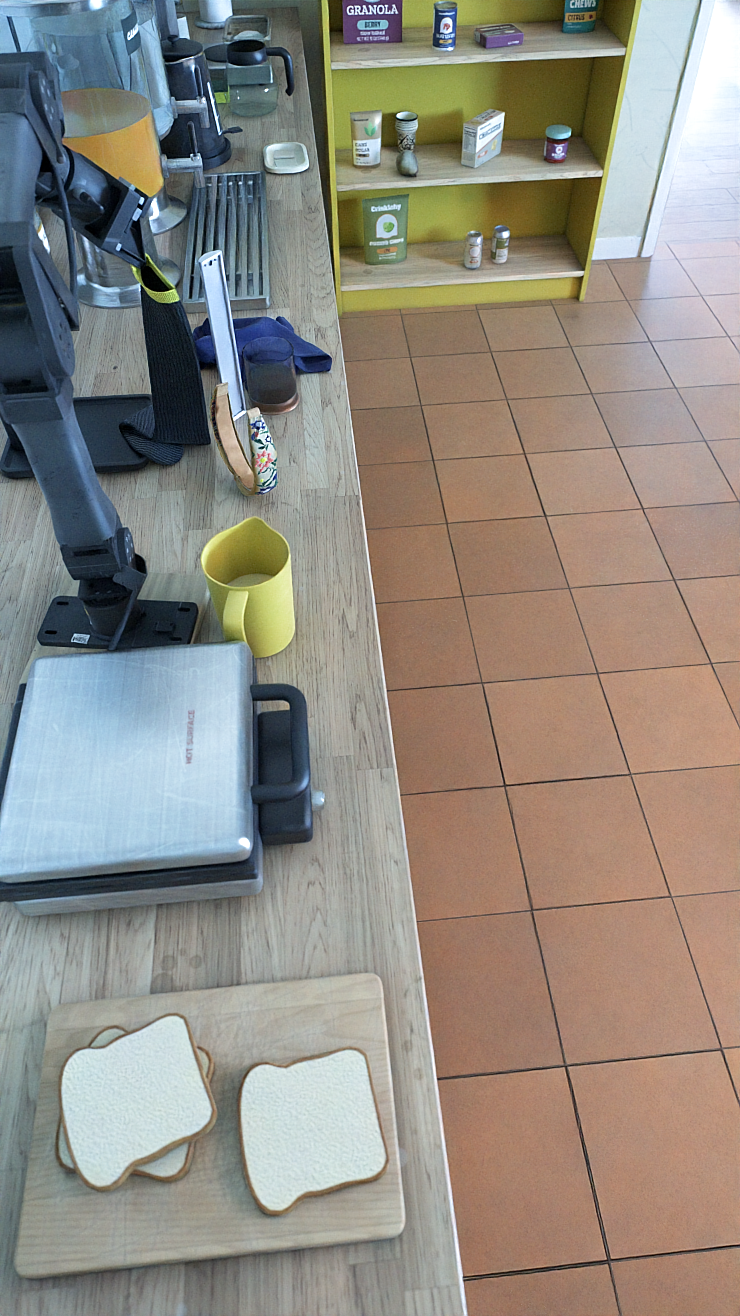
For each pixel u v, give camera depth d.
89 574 0.947
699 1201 1.427
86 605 0.973
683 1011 1.621
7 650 1.037
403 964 0.789
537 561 2.393
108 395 1.375
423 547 2.436
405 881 0.840
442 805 1.908
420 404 2.876
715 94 4.661
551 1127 1.500
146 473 1.248
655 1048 1.580
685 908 1.749
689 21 2.877
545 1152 1.476
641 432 2.761
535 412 2.838
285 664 1.017
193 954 0.798
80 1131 0.663
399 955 0.794
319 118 3.003
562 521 2.497
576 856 1.826
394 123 3.017
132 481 1.237
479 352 3.073
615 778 1.946
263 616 0.960
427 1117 0.708
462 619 2.260
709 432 2.755
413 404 2.877
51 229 1.753
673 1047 1.581
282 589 0.950
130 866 0.741
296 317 1.519
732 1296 1.347
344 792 0.905
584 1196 1.434
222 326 1.213
